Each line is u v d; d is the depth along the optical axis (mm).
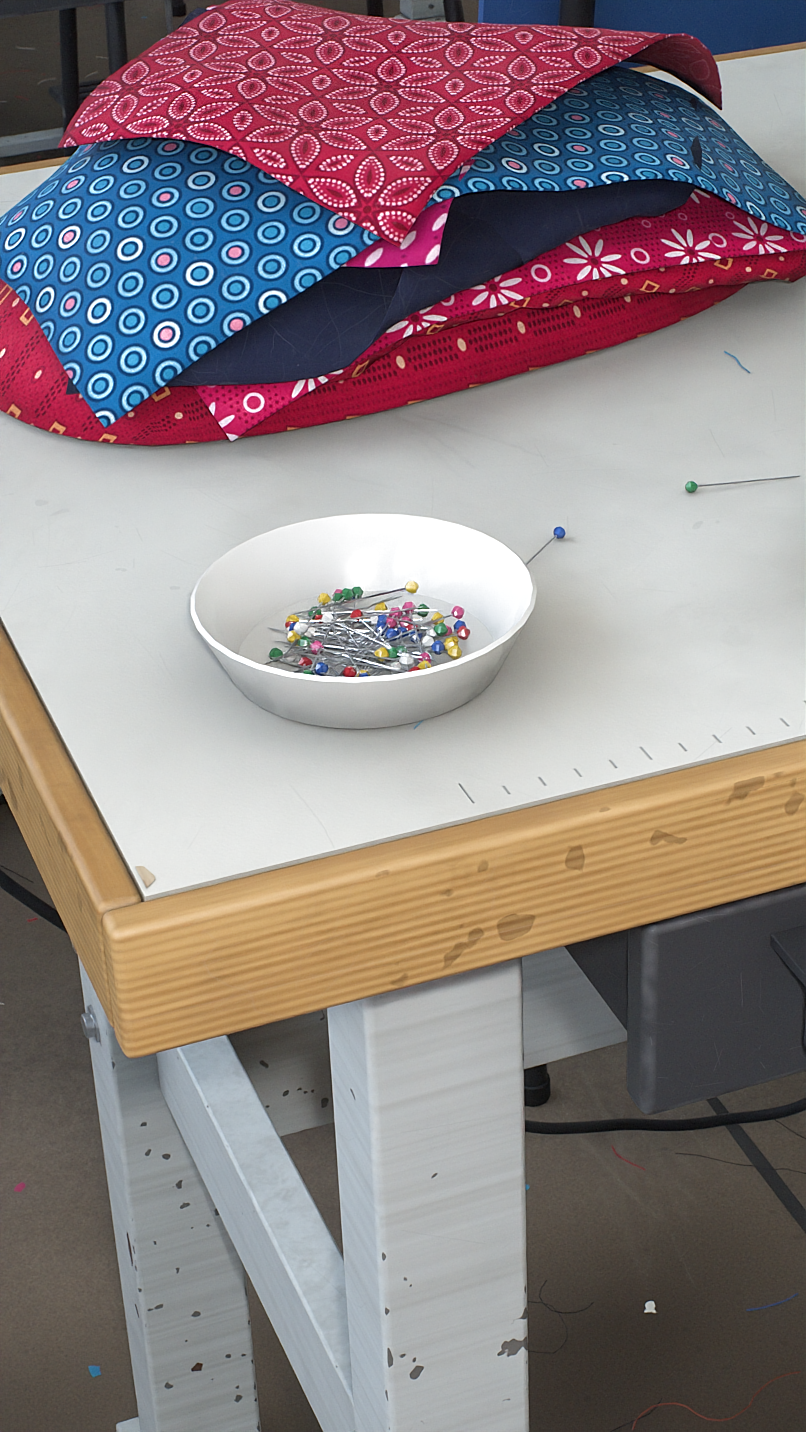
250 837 645
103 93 889
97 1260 1591
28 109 3517
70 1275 1581
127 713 698
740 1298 1544
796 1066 764
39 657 726
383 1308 802
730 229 902
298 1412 1479
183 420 838
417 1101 763
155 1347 1296
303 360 823
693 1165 1647
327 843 642
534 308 881
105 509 803
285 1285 1034
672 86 980
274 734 686
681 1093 751
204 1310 1296
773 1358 1501
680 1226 1599
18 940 1880
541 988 1320
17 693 709
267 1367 1510
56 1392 1498
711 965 731
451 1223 793
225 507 801
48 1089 1734
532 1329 1528
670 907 673
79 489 816
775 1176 1634
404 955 648
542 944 663
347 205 826
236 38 910
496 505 796
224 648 681
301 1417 1475
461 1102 770
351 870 632
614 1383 1489
